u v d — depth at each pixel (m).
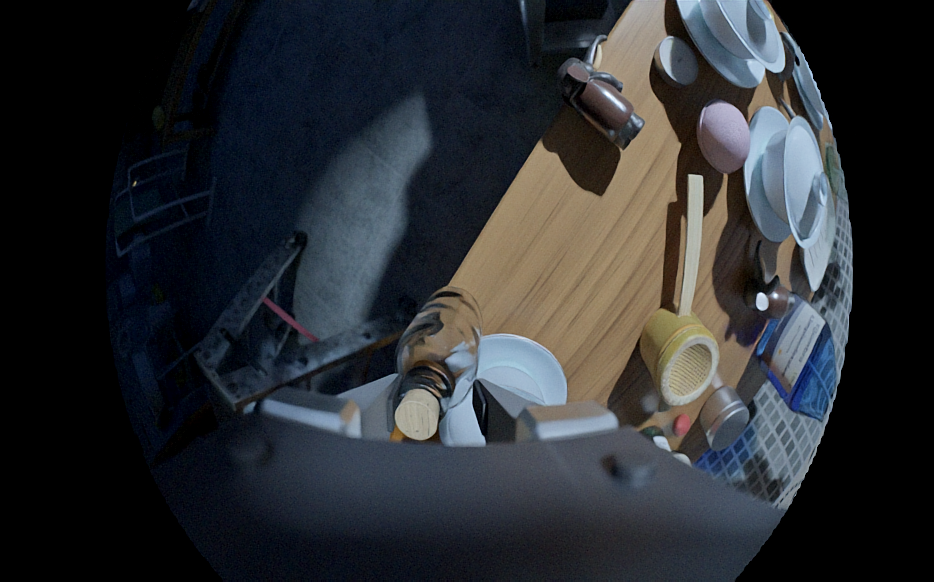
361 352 0.903
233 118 1.128
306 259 1.252
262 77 1.038
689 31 0.147
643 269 0.229
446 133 0.995
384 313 1.243
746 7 0.080
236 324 0.679
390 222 1.123
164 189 1.456
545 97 0.902
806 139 0.096
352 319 1.288
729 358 0.232
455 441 0.222
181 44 0.573
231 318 0.681
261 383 0.594
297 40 0.964
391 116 1.008
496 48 0.880
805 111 0.127
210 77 0.918
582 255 0.236
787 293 0.165
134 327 1.391
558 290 0.248
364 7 0.891
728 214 0.198
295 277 1.296
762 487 0.149
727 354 0.231
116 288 1.166
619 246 0.228
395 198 1.093
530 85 0.899
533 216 0.235
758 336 0.218
